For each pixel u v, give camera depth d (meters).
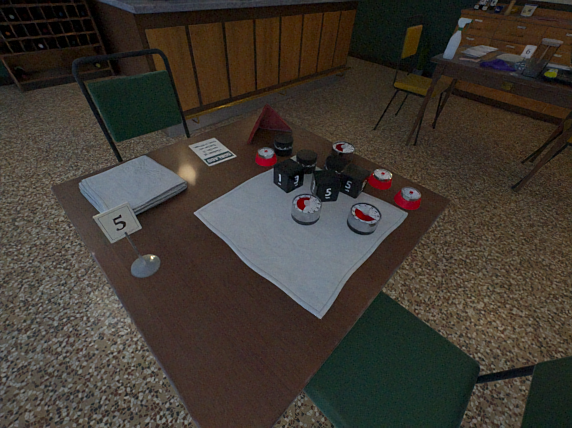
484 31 3.032
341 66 3.624
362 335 0.733
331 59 3.372
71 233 1.514
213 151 0.847
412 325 0.761
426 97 2.137
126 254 0.547
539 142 2.692
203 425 0.356
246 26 2.300
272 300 0.492
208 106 2.464
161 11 1.728
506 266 1.520
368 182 0.773
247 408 0.372
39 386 0.988
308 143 0.921
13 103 2.657
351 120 2.817
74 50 3.216
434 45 3.813
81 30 2.994
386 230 0.636
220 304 0.480
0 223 1.538
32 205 1.656
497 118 3.081
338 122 2.764
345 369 0.669
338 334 0.454
